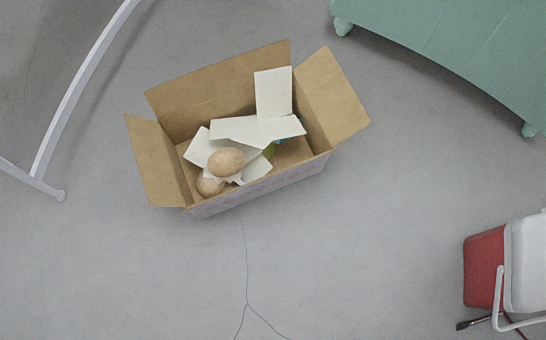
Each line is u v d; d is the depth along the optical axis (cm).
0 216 97.6
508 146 104.2
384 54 114.7
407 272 92.6
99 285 91.9
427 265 92.9
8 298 88.2
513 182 99.9
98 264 93.9
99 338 86.5
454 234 95.4
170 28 118.8
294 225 97.5
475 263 84.3
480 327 84.9
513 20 63.7
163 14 121.2
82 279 92.2
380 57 114.3
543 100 79.2
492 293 71.2
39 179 84.4
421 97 109.6
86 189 100.9
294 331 88.4
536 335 82.1
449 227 96.2
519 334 72.7
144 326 88.5
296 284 92.5
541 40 62.8
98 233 96.7
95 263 93.9
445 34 86.1
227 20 119.3
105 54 116.3
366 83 111.0
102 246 95.6
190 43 116.4
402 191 99.9
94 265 93.7
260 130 92.5
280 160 102.5
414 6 83.3
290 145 103.9
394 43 116.3
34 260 93.3
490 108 108.8
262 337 88.0
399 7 86.9
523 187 99.2
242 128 93.9
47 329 85.9
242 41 116.2
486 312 86.4
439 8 78.4
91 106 109.7
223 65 79.4
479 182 100.3
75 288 91.2
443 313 87.9
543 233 61.1
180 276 93.3
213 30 118.0
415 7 83.5
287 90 92.6
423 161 102.7
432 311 88.4
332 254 94.8
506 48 73.9
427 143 104.5
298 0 122.2
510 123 107.0
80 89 92.6
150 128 82.4
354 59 113.8
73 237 96.2
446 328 86.2
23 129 107.9
